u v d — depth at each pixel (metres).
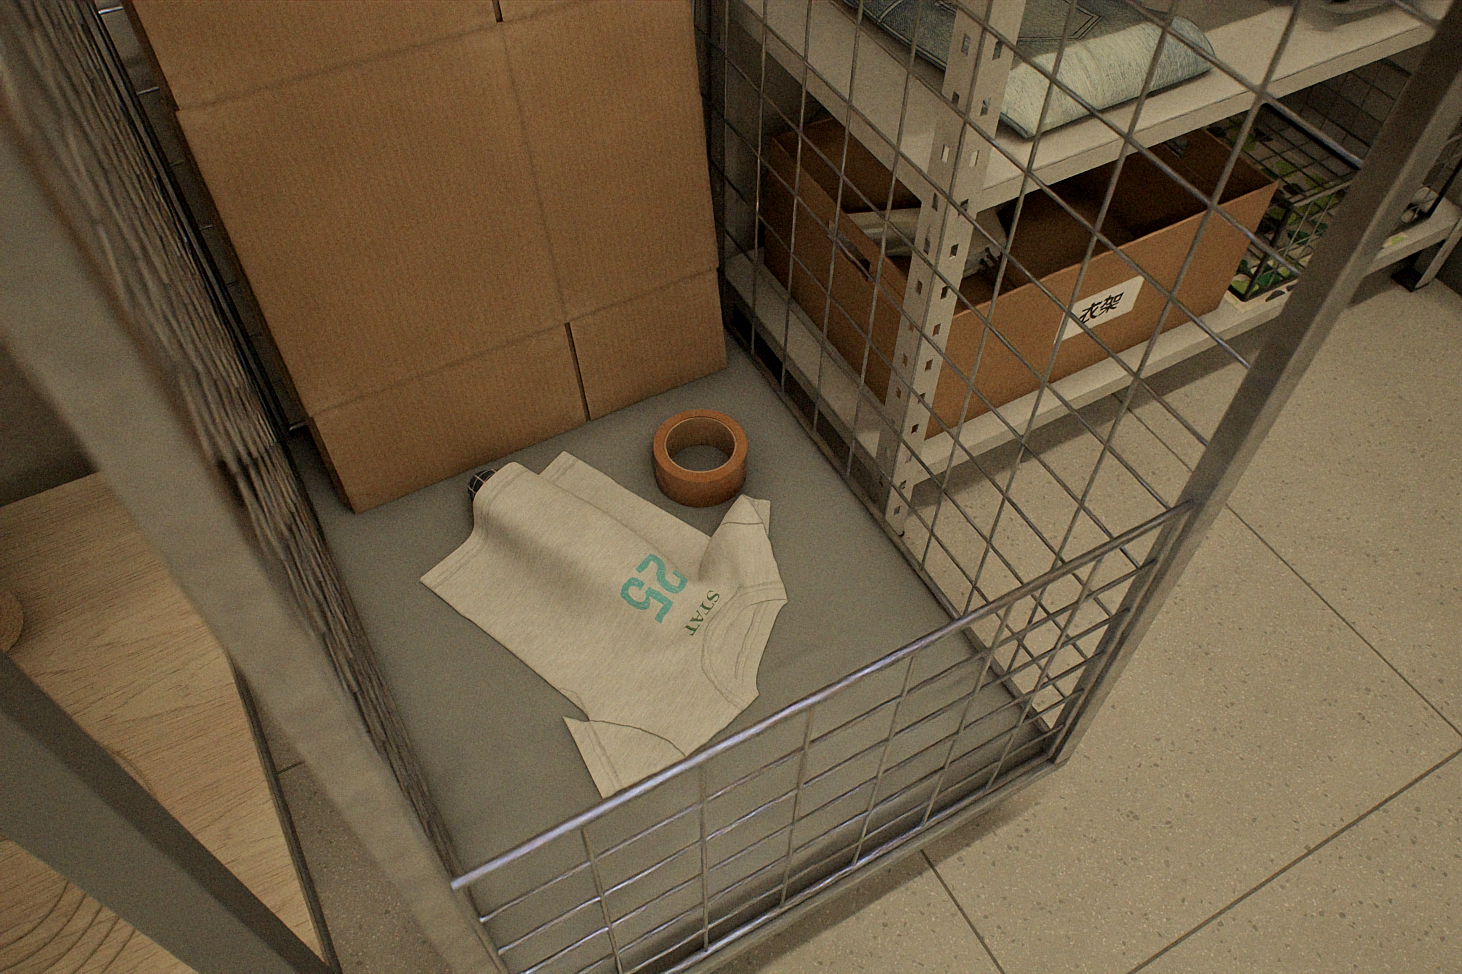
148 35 0.869
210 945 0.666
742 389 1.342
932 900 1.121
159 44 0.876
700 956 0.936
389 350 1.126
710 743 1.064
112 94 0.852
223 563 0.316
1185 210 1.439
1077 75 1.010
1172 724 1.242
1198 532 0.756
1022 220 1.558
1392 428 1.511
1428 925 1.113
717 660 1.113
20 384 1.146
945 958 1.088
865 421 1.336
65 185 1.027
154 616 1.057
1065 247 1.525
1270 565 1.373
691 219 1.214
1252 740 1.231
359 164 1.005
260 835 0.931
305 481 1.249
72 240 0.231
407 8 0.950
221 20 0.888
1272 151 1.665
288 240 1.012
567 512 1.145
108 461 0.271
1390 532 1.406
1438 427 1.513
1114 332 1.363
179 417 0.281
